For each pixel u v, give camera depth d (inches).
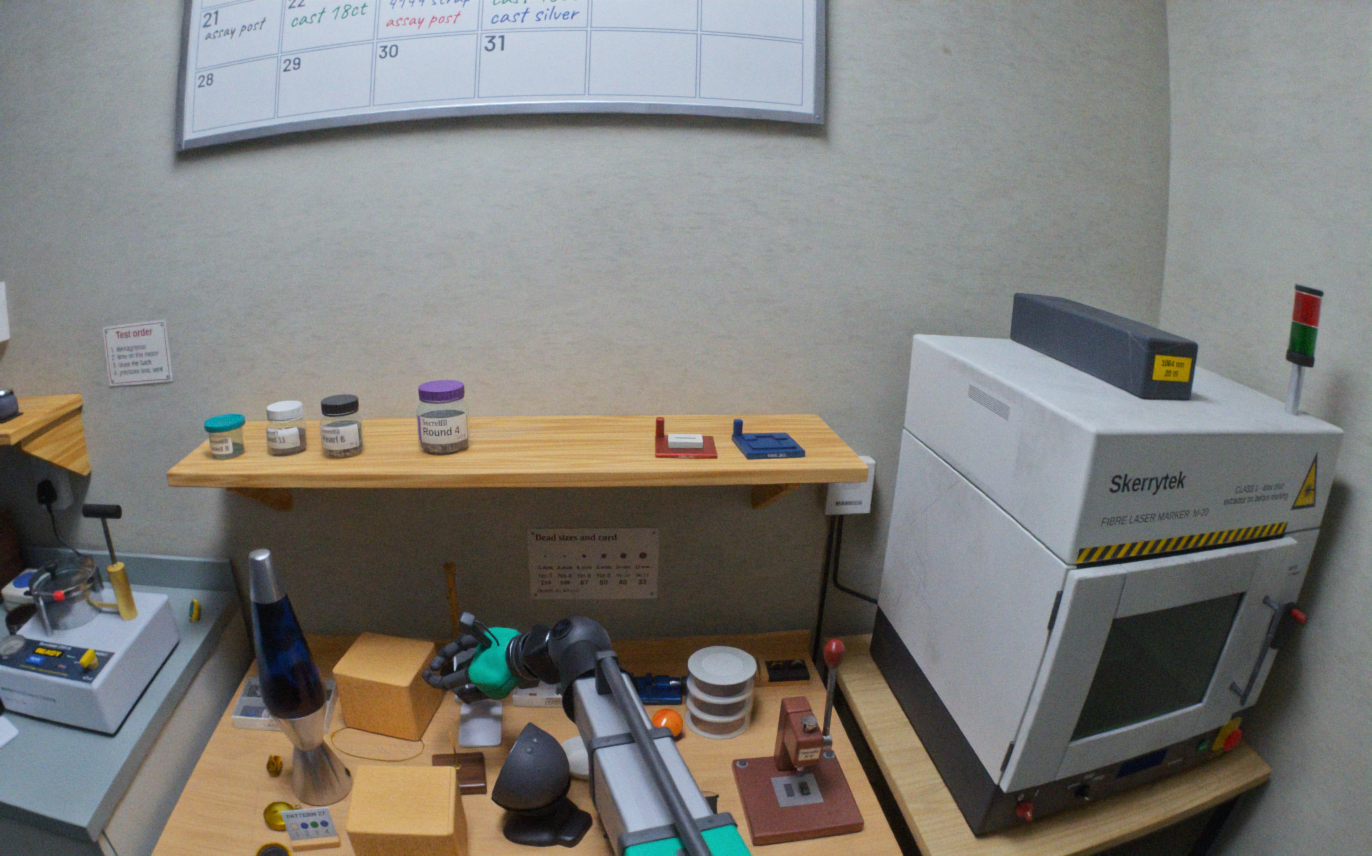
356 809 29.39
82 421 41.60
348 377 43.29
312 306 41.65
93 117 35.21
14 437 32.98
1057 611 27.55
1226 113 36.63
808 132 41.56
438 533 47.06
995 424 32.97
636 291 43.64
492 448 39.50
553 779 32.91
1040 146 42.88
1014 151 42.88
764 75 39.77
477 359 43.88
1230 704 31.16
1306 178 30.60
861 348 46.12
